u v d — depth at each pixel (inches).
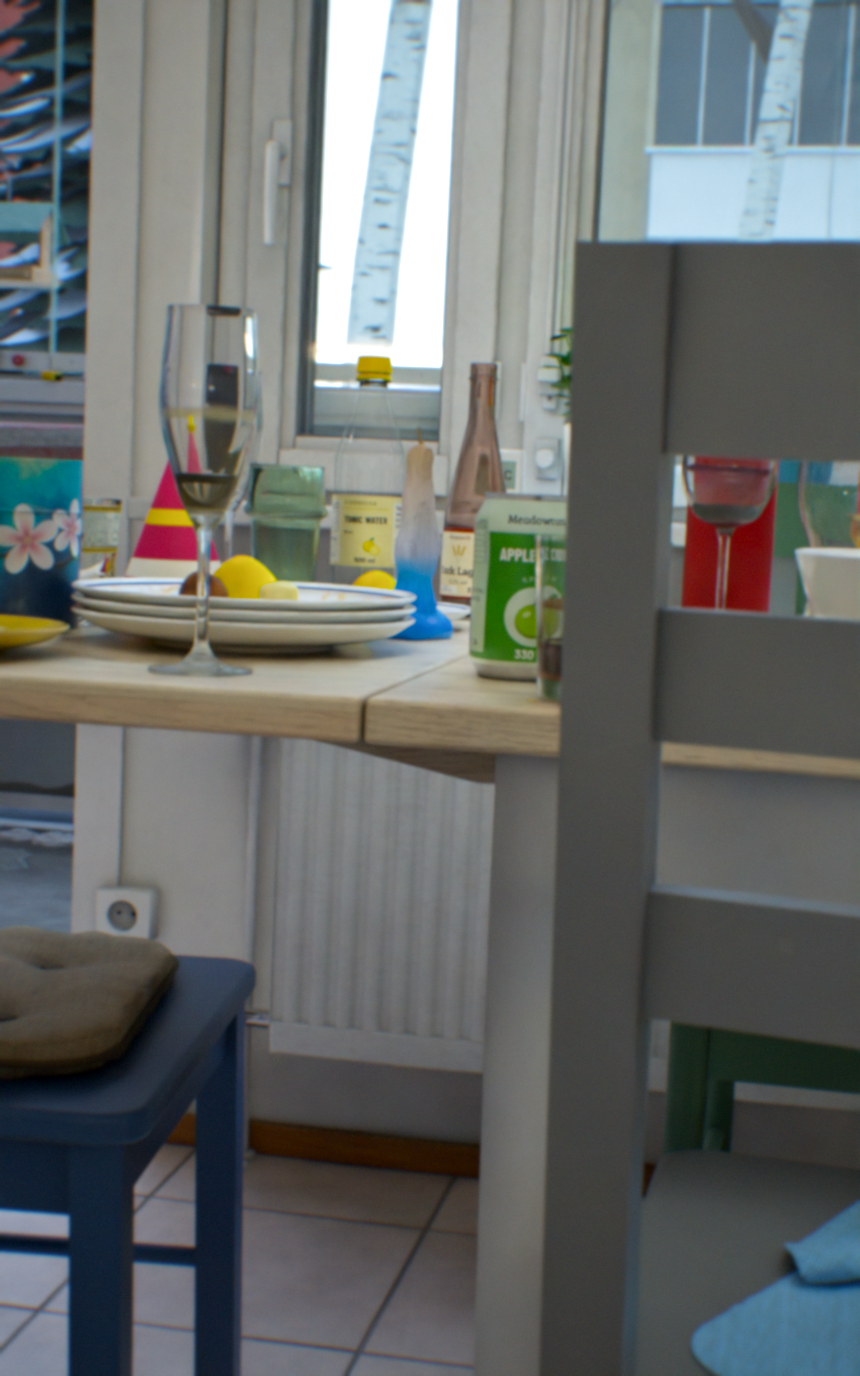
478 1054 91.58
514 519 46.51
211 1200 64.13
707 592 67.15
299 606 49.75
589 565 28.32
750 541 66.81
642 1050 30.36
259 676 45.56
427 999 91.86
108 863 97.76
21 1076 50.56
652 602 28.19
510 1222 45.21
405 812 91.15
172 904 97.84
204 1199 64.15
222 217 96.30
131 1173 49.49
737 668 28.35
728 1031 63.17
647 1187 94.16
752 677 28.28
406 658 52.06
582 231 93.04
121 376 95.08
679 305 27.58
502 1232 45.28
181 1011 57.80
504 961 44.52
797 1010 28.97
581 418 27.92
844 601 42.39
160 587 57.16
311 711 42.32
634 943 29.30
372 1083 96.78
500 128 92.66
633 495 27.95
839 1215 43.36
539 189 92.60
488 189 93.06
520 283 93.84
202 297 94.80
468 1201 92.83
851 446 26.89
